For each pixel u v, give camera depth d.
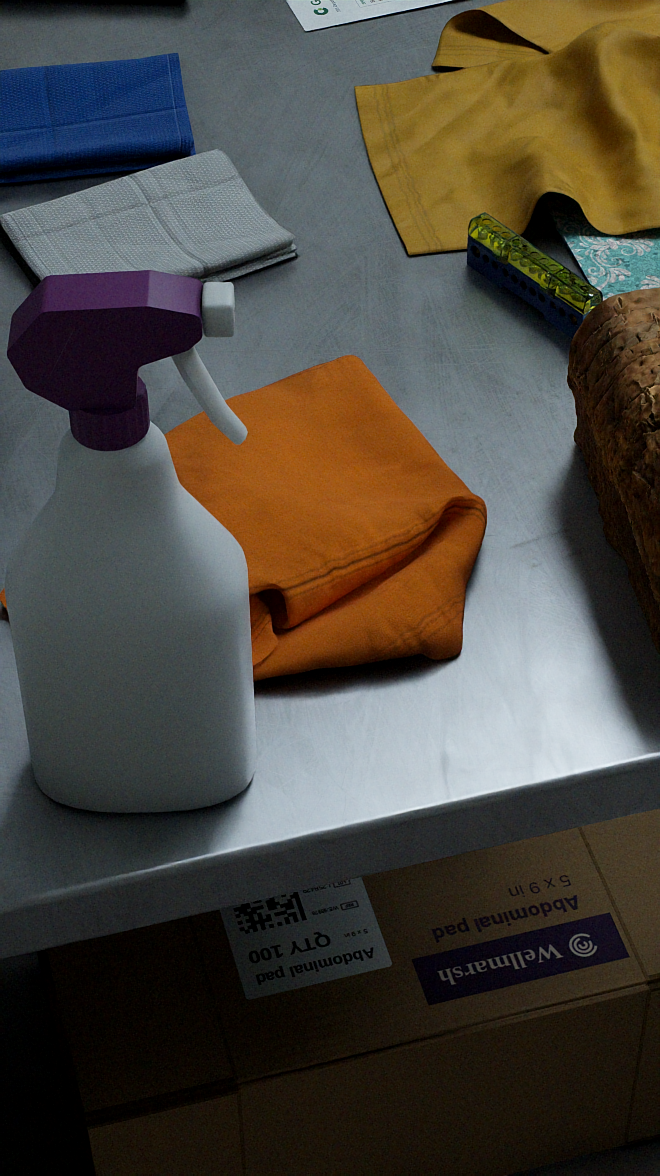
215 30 1.506
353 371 1.250
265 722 1.090
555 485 1.201
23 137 1.414
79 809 1.055
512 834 1.080
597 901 1.508
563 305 1.275
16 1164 1.602
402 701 1.098
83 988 1.466
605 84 1.398
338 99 1.449
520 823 1.076
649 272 1.318
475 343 1.282
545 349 1.277
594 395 1.135
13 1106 1.634
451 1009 1.451
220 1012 1.452
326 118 1.435
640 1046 1.512
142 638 0.966
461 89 1.445
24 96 1.437
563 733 1.083
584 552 1.166
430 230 1.350
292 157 1.407
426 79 1.455
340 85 1.460
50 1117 1.628
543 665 1.113
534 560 1.163
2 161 1.383
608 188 1.370
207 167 1.377
